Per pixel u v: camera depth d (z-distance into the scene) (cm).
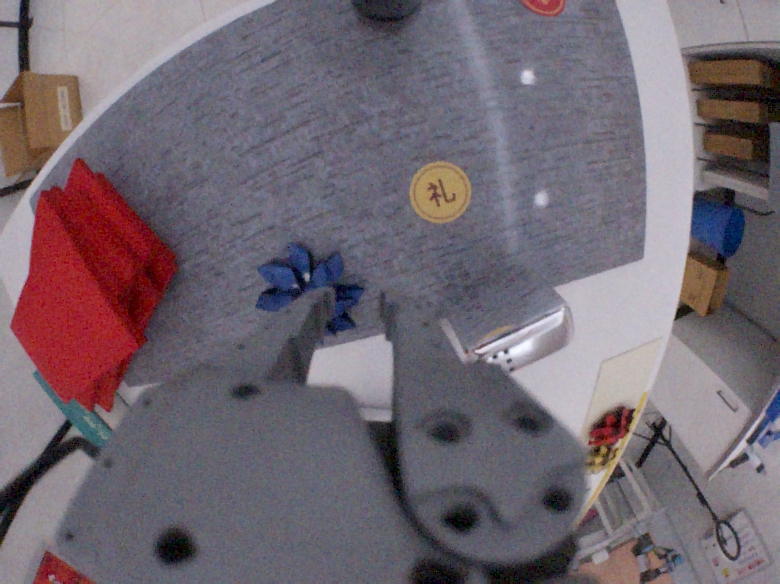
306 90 14.2
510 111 15.0
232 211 17.2
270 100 14.3
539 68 13.6
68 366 14.6
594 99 14.2
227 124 14.7
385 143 15.8
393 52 13.4
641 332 23.4
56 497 51.9
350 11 12.0
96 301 12.2
